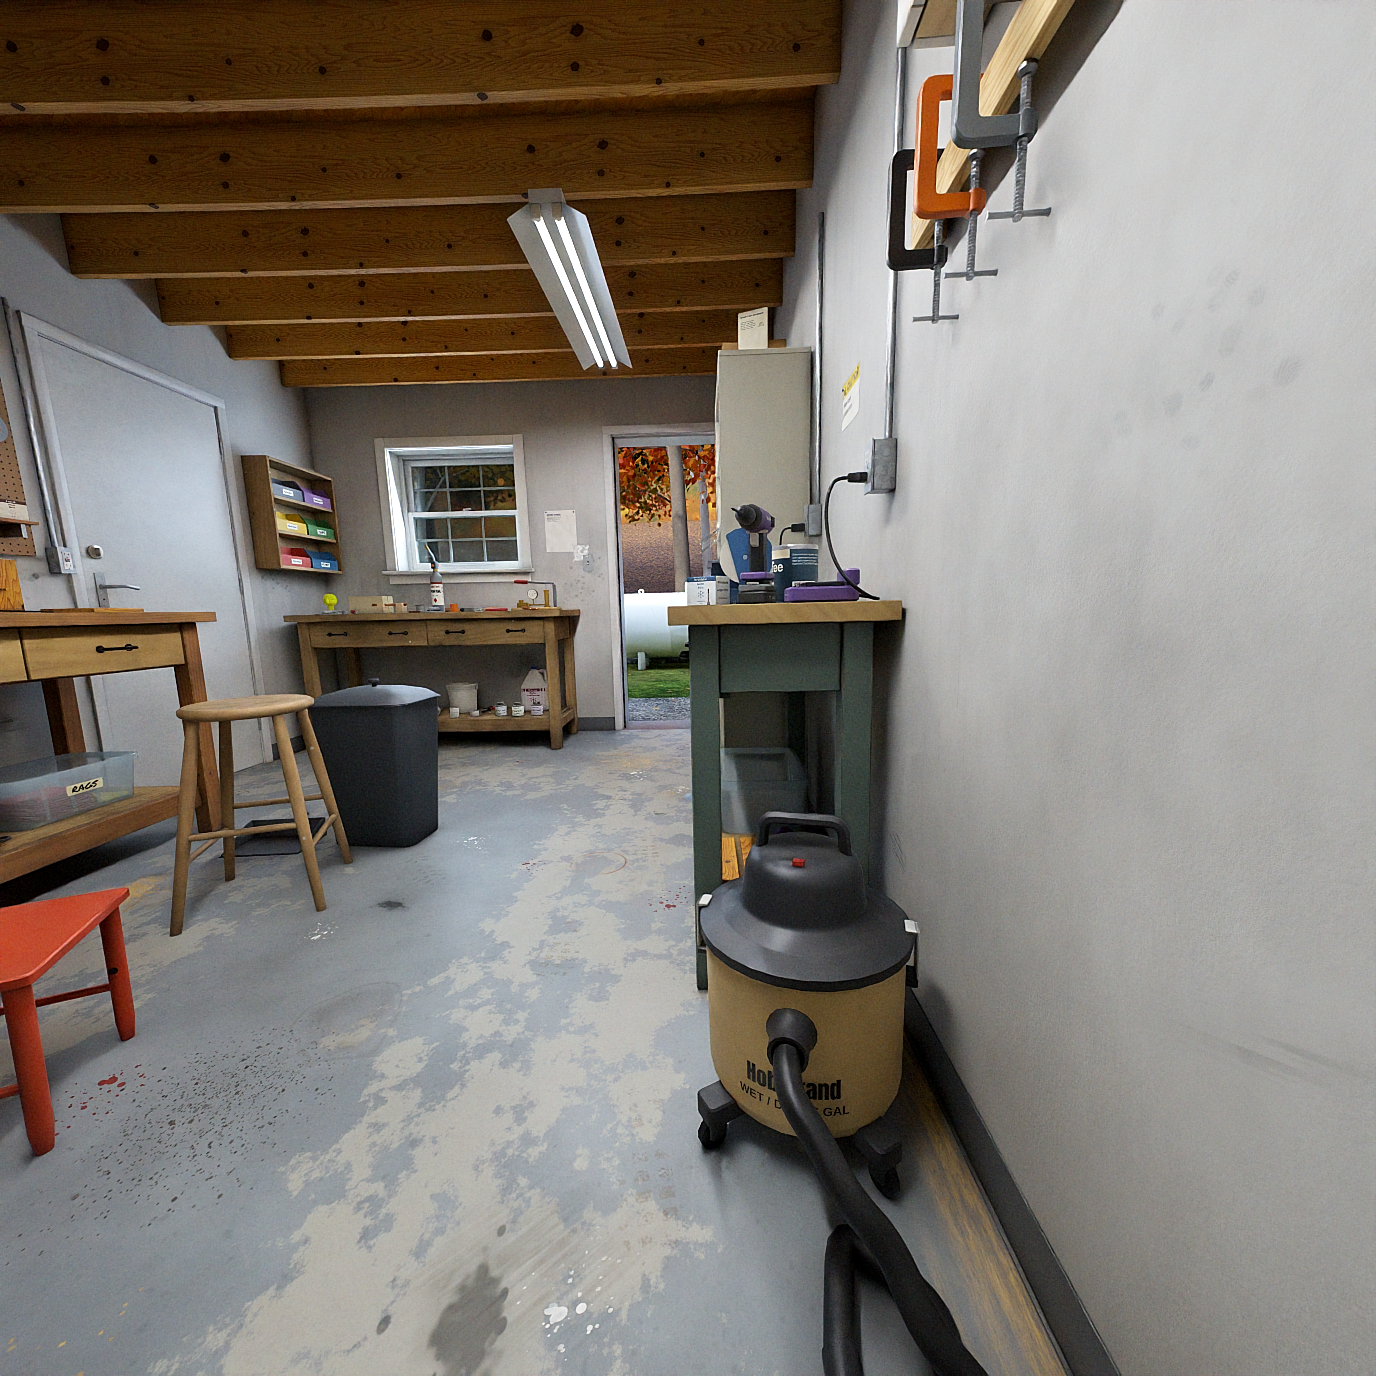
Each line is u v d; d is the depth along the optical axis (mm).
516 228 1997
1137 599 549
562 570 4099
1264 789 431
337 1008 1327
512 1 1660
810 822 970
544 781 3019
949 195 784
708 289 2865
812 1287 770
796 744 2112
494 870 1998
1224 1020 471
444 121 2072
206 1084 1130
